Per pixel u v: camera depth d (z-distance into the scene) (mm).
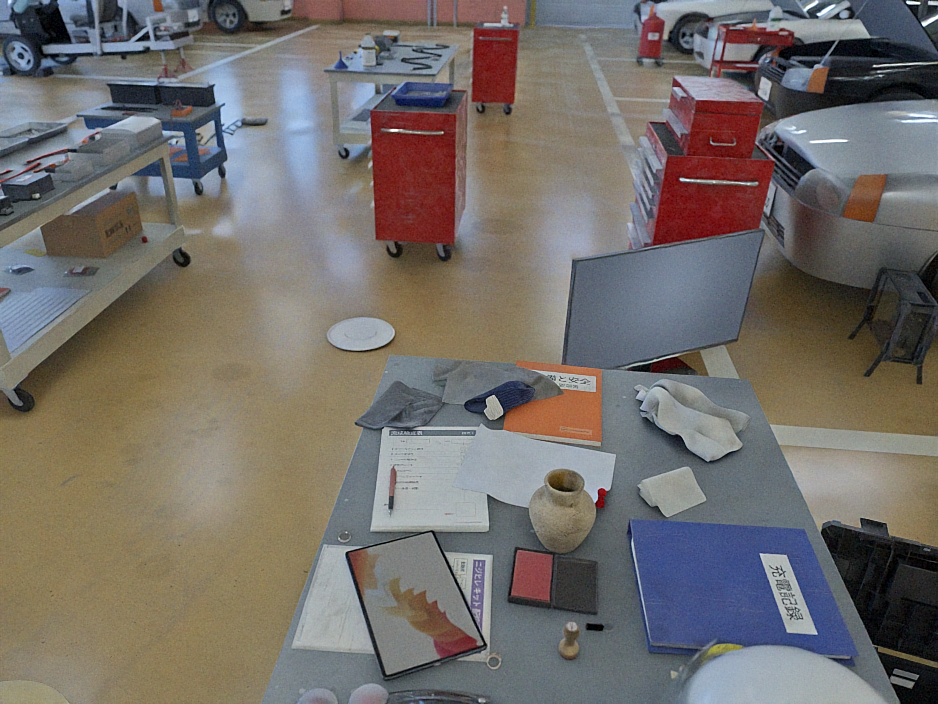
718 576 1156
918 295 3025
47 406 2824
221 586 2067
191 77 9246
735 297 3134
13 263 3444
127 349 3221
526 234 4591
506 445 1493
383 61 6033
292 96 8314
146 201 4983
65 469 2498
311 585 1160
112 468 2508
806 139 3777
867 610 1692
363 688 998
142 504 2355
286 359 3177
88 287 3233
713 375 3136
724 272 3029
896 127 3676
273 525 2285
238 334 3364
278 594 2047
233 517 2312
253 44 12108
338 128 5869
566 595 1152
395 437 1487
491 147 6485
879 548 1618
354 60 6045
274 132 6792
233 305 3625
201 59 10564
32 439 2640
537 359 3226
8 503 2345
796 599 1122
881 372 3194
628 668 1042
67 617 1962
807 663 804
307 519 2311
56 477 2461
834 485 2516
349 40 12852
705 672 845
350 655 1050
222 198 5076
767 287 3962
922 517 2384
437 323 3505
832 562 1230
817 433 2780
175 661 1851
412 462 1418
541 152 6372
